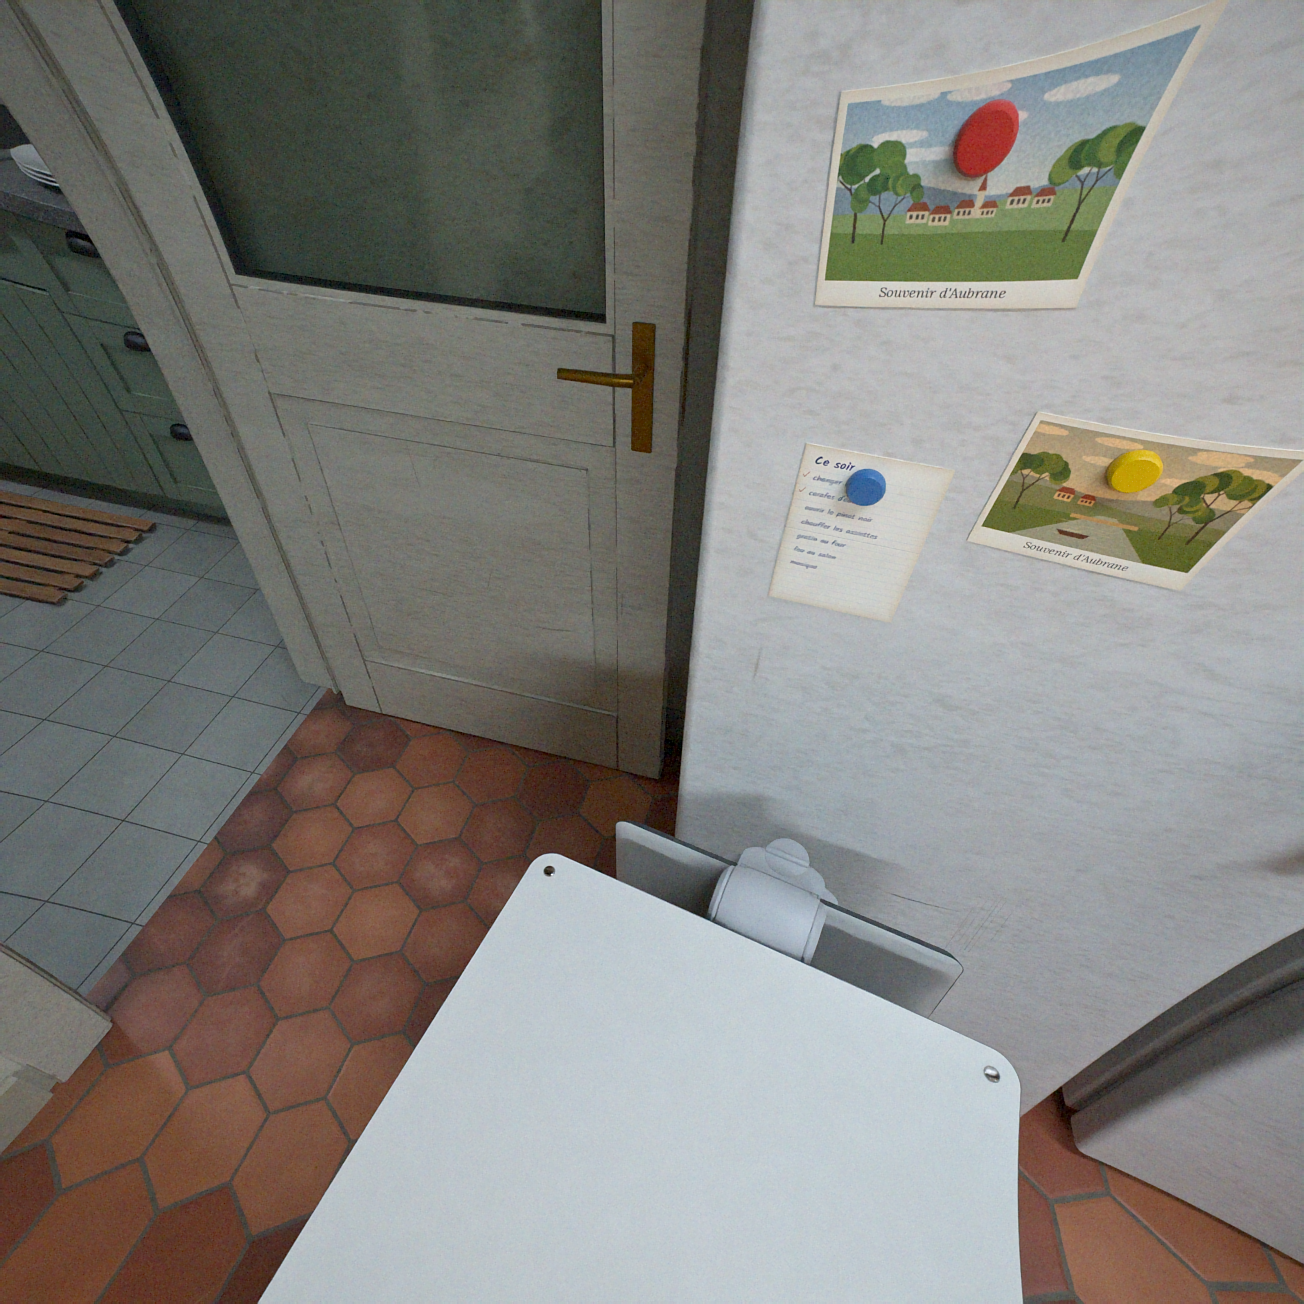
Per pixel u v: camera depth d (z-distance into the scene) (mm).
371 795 1846
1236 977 1010
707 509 638
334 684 2050
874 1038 629
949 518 581
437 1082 607
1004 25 404
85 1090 1427
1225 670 607
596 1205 553
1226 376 475
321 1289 530
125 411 2321
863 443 559
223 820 1800
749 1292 524
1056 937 909
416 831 1777
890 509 588
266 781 1876
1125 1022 989
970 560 600
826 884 973
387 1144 579
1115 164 424
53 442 2510
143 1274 1267
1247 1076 1002
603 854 1733
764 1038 629
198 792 1855
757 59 432
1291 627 571
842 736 777
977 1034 1129
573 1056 620
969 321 486
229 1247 1272
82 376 2275
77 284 2071
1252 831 713
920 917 963
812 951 681
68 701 2059
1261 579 552
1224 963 852
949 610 637
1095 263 452
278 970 1556
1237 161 419
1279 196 425
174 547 2519
